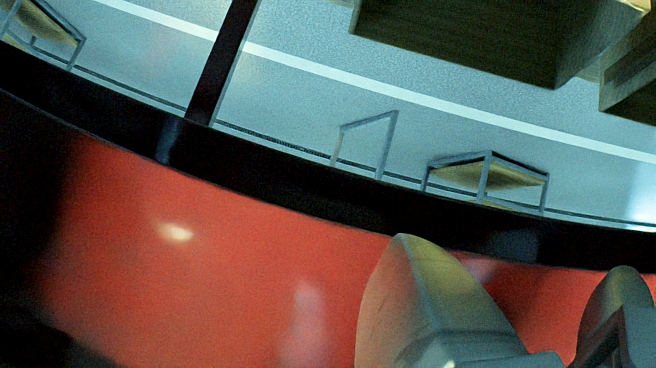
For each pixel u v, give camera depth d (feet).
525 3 2.383
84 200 0.435
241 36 2.849
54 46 9.754
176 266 0.410
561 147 5.880
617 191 6.966
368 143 8.121
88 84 0.557
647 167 5.666
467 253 0.422
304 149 9.896
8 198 0.427
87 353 0.354
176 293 0.396
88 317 0.374
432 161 7.946
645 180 6.153
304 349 0.373
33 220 0.419
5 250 0.398
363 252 0.423
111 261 0.407
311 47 5.535
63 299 0.381
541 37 2.284
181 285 0.401
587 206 8.261
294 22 5.148
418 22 2.332
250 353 0.369
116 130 0.532
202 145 0.529
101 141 0.468
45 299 0.378
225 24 2.882
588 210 8.533
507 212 0.495
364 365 0.171
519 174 6.759
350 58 5.461
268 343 0.375
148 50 7.579
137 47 7.649
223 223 0.434
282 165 0.522
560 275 0.401
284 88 6.990
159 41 7.034
